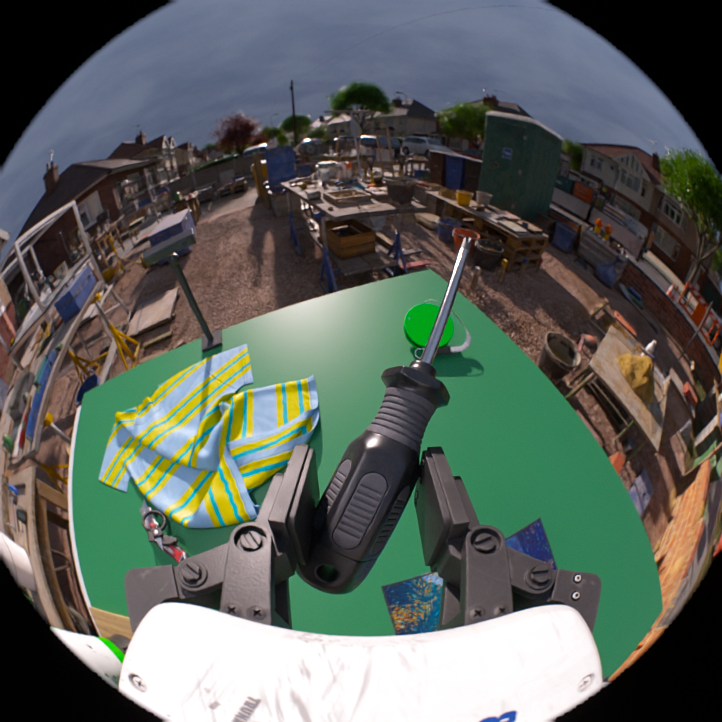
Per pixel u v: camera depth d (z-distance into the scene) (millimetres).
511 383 526
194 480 389
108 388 525
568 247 3087
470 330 640
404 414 97
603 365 829
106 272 2967
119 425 447
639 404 670
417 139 12933
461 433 456
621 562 194
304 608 260
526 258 2291
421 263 2222
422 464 92
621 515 272
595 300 2301
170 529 319
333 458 434
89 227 5500
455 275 132
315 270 2468
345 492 84
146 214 6304
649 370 654
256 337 635
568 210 4329
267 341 625
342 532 78
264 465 405
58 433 589
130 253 3939
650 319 2183
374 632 232
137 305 2348
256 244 3048
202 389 527
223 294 2276
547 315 2025
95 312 1477
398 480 84
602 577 195
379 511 80
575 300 2241
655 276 3938
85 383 1305
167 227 2581
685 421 727
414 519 359
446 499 67
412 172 6194
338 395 520
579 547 265
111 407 483
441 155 4776
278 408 498
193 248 3274
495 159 3301
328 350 600
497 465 408
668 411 941
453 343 609
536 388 514
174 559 269
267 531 58
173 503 348
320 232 2244
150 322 1953
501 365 561
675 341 1760
